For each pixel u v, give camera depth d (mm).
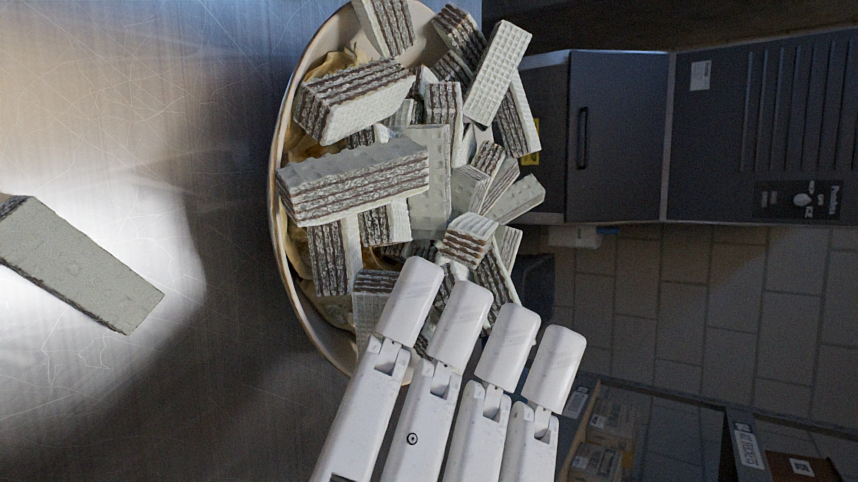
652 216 1392
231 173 185
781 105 1219
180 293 169
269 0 197
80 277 127
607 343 2200
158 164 159
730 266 1882
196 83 170
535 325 149
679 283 1995
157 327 162
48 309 134
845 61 1140
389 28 160
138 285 141
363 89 154
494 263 213
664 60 1325
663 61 1325
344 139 189
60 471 139
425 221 185
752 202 1282
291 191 124
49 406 135
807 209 1218
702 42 1781
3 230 112
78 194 139
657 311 2060
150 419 162
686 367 2023
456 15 211
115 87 146
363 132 172
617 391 2157
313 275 160
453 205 225
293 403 223
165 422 167
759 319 1853
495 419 143
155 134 158
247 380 198
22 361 129
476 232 177
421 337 186
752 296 1854
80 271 127
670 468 1588
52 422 136
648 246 2043
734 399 1939
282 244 143
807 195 1214
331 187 131
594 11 1425
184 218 169
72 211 138
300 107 149
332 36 170
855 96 1138
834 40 1146
